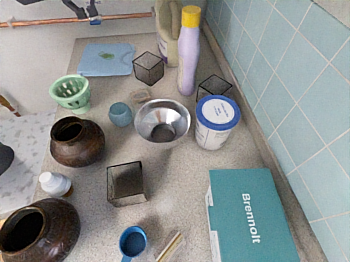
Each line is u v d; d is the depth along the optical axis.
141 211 0.455
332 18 0.294
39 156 0.687
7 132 0.747
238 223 0.329
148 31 0.918
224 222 0.330
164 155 0.541
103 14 0.828
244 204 0.347
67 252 0.356
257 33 0.496
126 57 0.793
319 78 0.329
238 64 0.623
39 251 0.325
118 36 0.899
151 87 0.700
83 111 0.630
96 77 0.732
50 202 0.380
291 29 0.379
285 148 0.441
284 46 0.404
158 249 0.391
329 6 0.303
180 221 0.443
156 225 0.438
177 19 0.617
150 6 0.829
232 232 0.321
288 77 0.403
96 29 0.875
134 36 0.899
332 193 0.332
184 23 0.502
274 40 0.433
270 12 0.435
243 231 0.322
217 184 0.368
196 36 0.522
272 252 0.305
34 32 0.846
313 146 0.360
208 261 0.399
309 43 0.341
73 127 0.530
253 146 0.557
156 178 0.502
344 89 0.289
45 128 0.758
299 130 0.391
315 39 0.328
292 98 0.399
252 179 0.374
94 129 0.479
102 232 0.430
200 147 0.555
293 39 0.377
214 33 0.806
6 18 0.786
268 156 0.499
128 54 0.805
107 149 0.552
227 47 0.693
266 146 0.503
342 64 0.287
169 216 0.449
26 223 0.403
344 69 0.285
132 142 0.565
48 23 0.779
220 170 0.385
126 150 0.550
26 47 0.894
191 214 0.451
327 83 0.316
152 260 0.400
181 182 0.496
